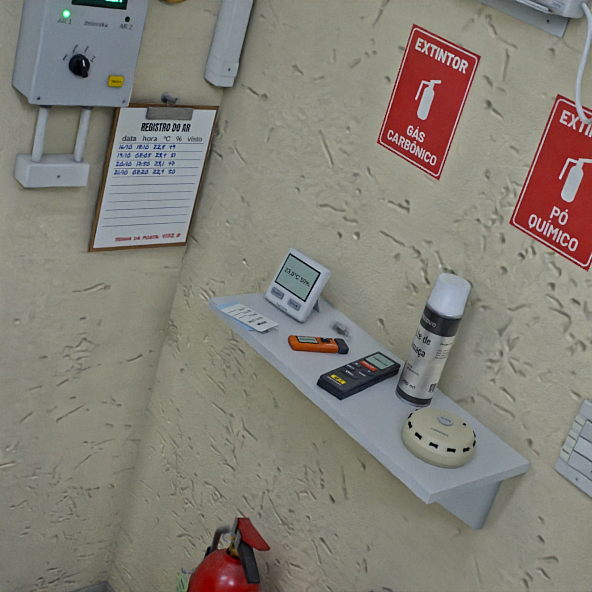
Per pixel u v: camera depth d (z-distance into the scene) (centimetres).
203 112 201.4
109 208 198.8
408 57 168.0
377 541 183.5
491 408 161.8
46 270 199.8
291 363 164.3
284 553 203.4
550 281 151.6
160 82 194.9
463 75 160.0
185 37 193.4
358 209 179.8
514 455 157.6
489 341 160.9
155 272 217.2
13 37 172.6
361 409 157.5
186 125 200.4
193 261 217.5
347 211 181.8
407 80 168.6
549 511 155.3
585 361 148.3
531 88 151.1
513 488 160.0
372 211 177.3
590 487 148.5
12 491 222.6
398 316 174.9
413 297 172.0
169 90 197.0
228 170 205.9
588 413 147.7
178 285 222.4
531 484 157.4
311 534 196.8
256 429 206.6
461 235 163.2
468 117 160.1
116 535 250.5
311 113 186.5
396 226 173.4
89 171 194.8
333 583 193.3
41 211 192.6
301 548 199.4
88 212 199.2
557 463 152.4
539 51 149.5
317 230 188.0
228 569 192.0
